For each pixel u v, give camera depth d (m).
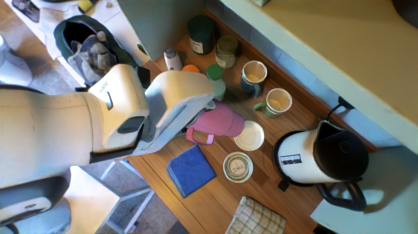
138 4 0.502
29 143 0.159
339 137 0.415
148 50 0.654
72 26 1.072
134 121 0.195
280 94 0.616
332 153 0.404
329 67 0.132
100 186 0.757
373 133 0.536
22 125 0.156
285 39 0.144
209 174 0.600
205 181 0.592
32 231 0.609
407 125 0.121
